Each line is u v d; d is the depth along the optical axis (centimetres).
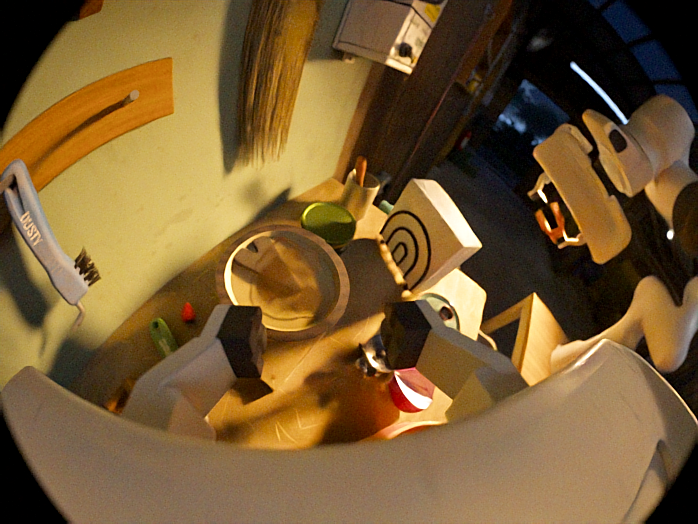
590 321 285.4
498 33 79.1
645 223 225.6
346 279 20.2
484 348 5.1
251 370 5.6
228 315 5.6
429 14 16.9
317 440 24.1
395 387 27.4
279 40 14.0
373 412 28.6
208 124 18.8
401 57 22.3
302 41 16.1
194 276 30.6
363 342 34.7
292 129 32.0
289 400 26.1
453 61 64.2
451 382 5.6
